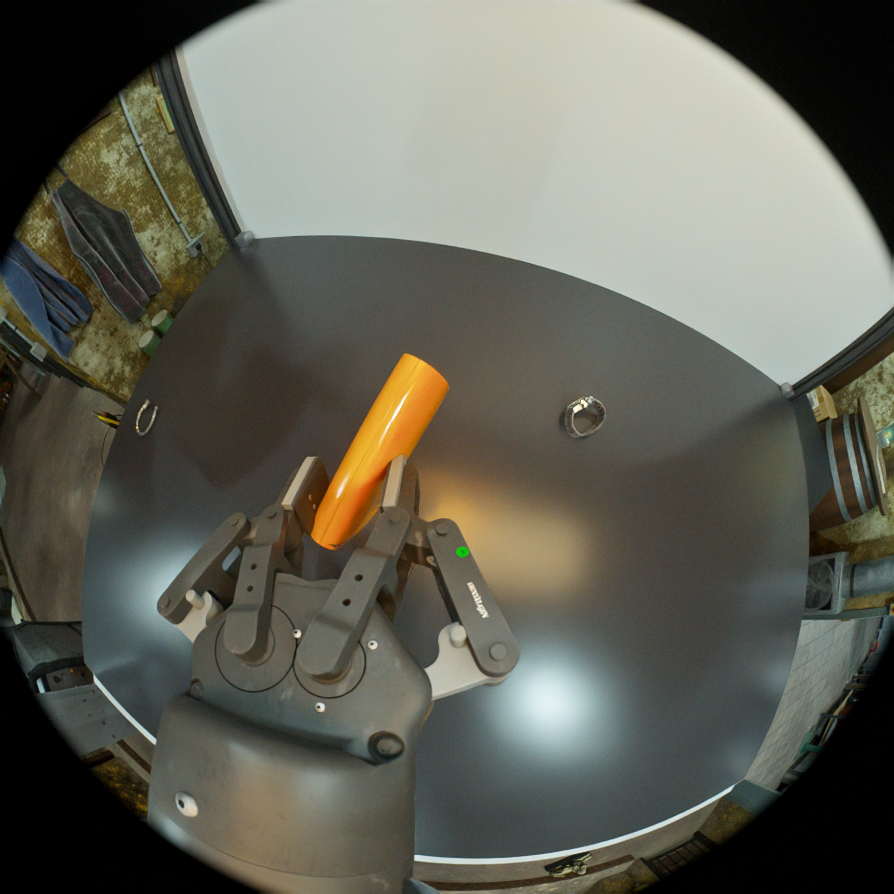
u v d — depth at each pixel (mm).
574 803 239
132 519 366
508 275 581
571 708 320
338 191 490
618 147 283
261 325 512
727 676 313
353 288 548
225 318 520
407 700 59
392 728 52
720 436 486
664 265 471
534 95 240
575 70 171
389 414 129
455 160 400
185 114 183
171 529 372
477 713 319
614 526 418
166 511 381
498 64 195
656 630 361
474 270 580
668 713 301
